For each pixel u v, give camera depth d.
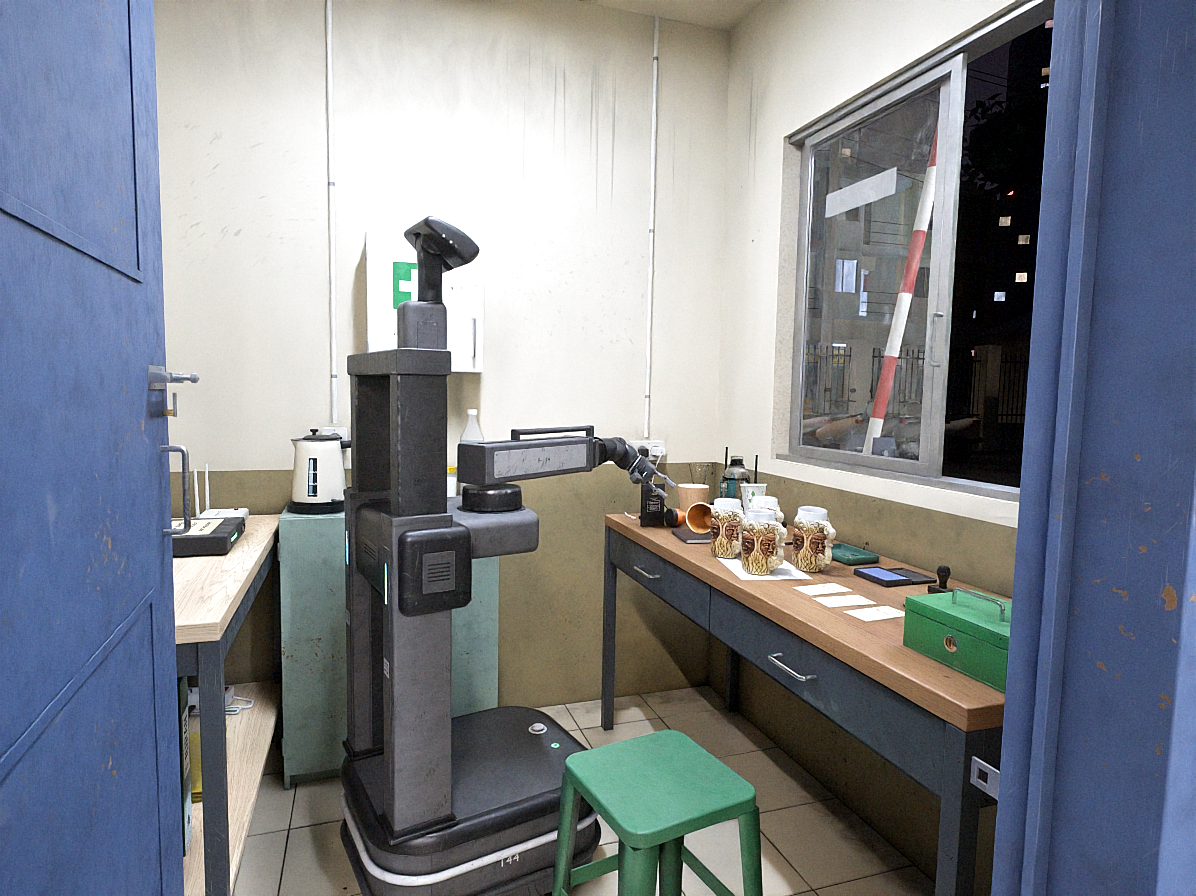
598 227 2.476
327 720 2.014
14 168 0.541
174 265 2.075
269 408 2.190
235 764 1.743
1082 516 0.493
